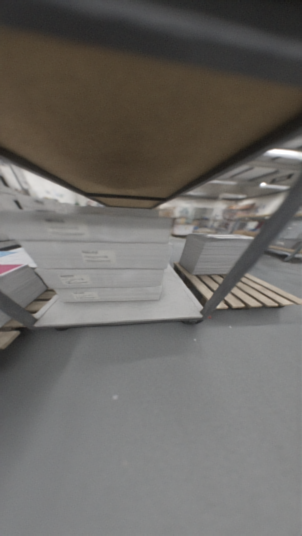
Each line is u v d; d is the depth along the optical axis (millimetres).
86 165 423
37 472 255
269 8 96
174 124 226
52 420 321
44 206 2310
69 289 467
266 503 236
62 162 407
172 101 182
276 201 6390
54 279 419
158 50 110
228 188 8245
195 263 902
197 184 504
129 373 425
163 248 363
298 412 353
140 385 396
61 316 451
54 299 541
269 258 1956
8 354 466
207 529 214
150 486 247
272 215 234
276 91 162
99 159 375
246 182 7232
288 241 1862
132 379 410
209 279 900
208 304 445
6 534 205
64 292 476
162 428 316
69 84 165
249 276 981
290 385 412
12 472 254
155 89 167
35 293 614
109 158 366
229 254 861
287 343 558
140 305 526
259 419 337
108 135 264
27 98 188
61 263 376
